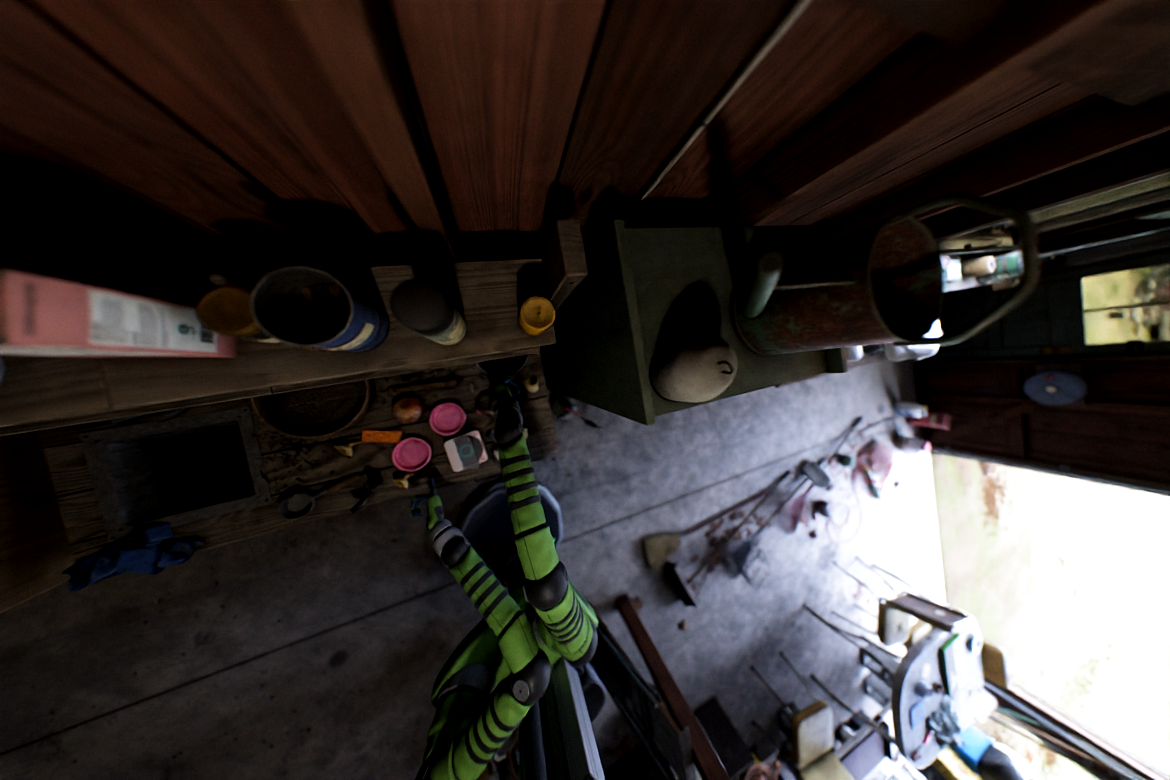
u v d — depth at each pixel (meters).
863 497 3.260
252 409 0.927
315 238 0.553
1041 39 0.271
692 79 0.350
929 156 0.639
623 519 2.290
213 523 0.897
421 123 0.351
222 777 1.527
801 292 0.457
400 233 0.591
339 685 1.691
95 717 1.384
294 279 0.383
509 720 0.706
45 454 0.788
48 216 0.399
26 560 0.782
